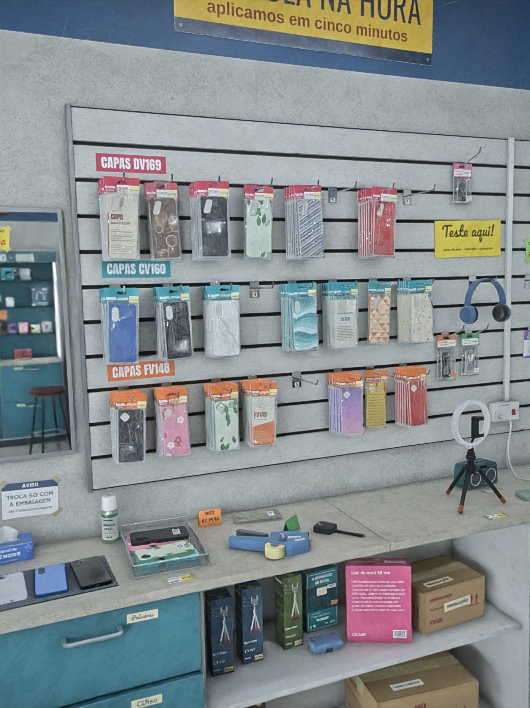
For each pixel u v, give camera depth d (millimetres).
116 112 1847
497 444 2518
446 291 2337
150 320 1950
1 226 1763
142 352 1950
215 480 2086
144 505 2004
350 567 2028
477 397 2436
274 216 2059
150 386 1969
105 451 1924
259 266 2055
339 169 2130
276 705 2235
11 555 1771
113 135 1850
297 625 2033
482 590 2187
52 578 1648
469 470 2113
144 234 1908
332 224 2139
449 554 2462
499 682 2270
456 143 2294
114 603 1554
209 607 1881
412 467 2375
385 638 2048
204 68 1950
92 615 1549
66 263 1851
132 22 1860
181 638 1641
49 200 1819
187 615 1641
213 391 1938
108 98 1854
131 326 1818
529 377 2523
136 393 1881
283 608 2007
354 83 2143
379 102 2184
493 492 2253
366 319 2222
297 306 2018
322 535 1908
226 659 1904
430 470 2407
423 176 2255
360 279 2212
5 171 1770
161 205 1882
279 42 2029
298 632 2037
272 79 2034
